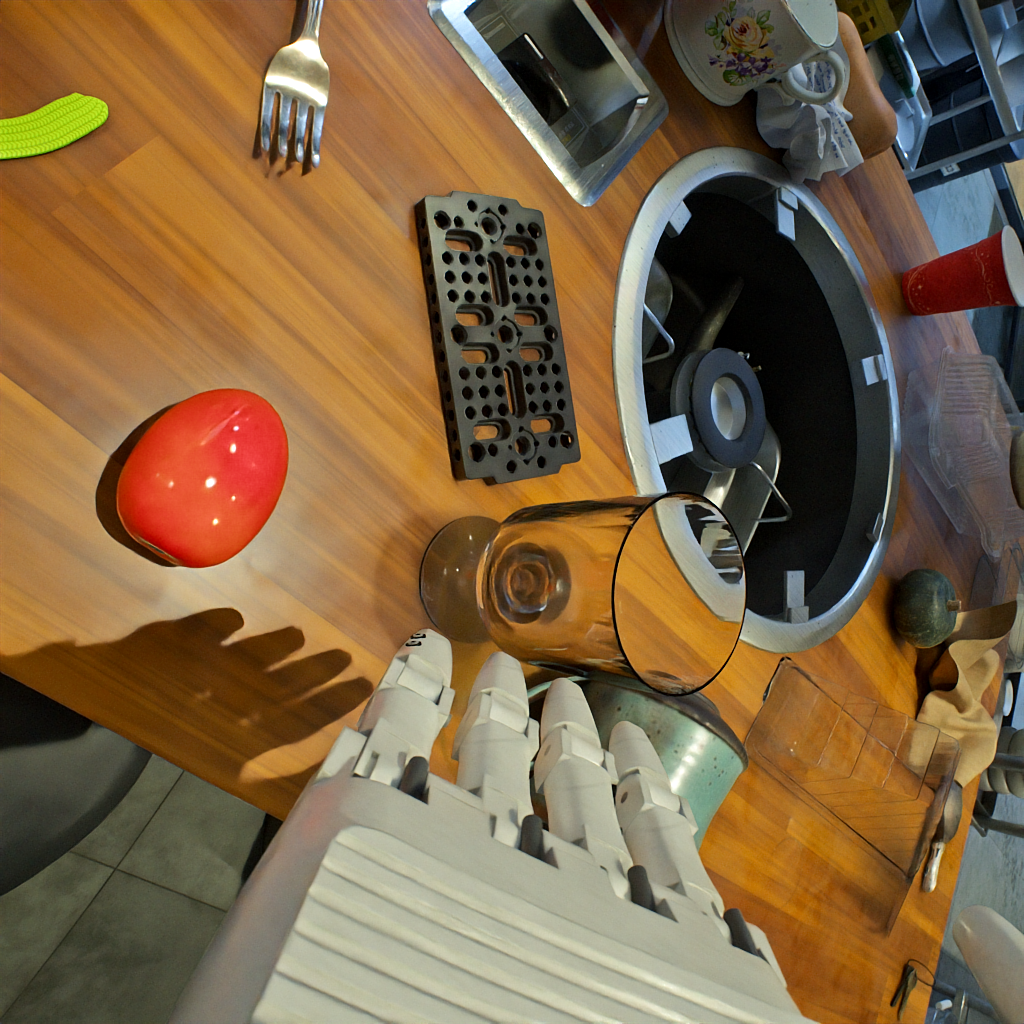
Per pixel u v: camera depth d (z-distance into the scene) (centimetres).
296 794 24.9
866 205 62.3
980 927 11.2
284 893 5.8
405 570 28.8
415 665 13.7
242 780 23.6
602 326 37.4
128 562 21.7
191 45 23.6
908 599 57.2
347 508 27.3
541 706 33.2
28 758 38.8
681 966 7.6
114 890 75.3
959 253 61.7
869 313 60.1
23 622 19.5
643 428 38.6
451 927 5.9
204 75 23.9
